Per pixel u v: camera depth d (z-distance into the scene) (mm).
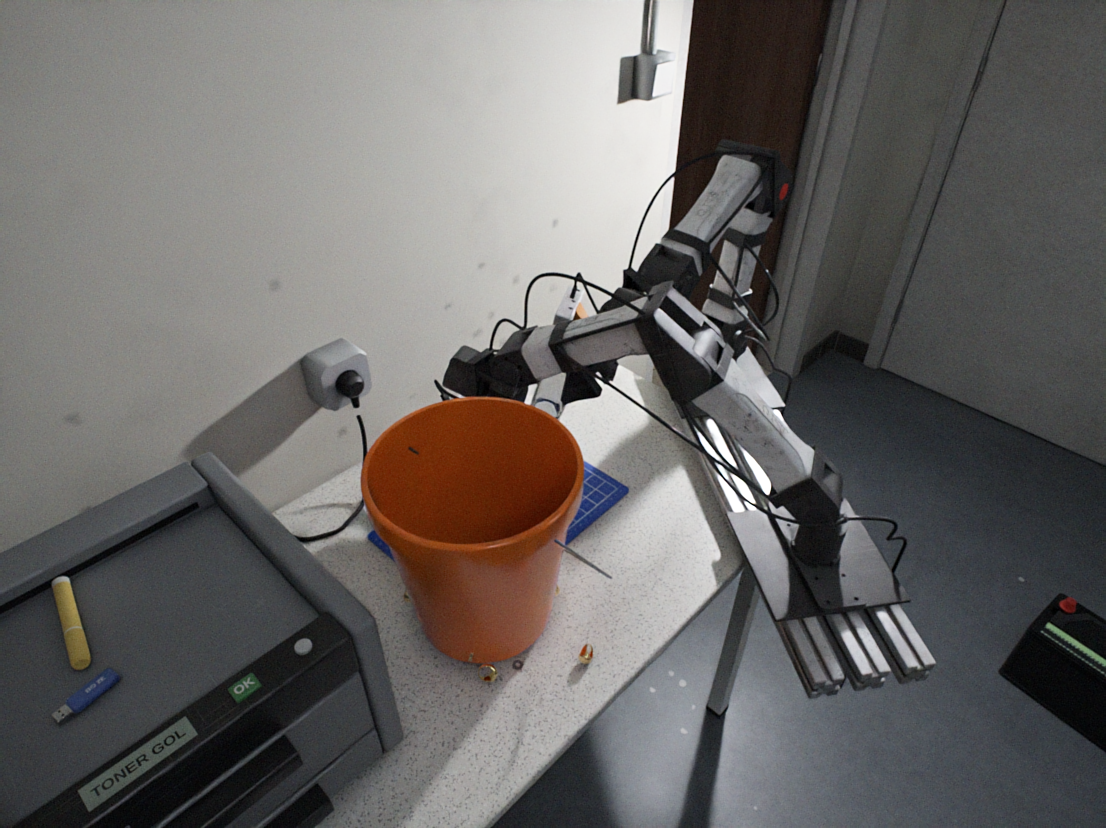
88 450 939
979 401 2596
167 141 845
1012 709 1750
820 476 973
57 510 944
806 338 2674
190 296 946
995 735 1700
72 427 911
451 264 1249
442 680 967
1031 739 1694
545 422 956
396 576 1096
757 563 1065
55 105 754
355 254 1100
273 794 750
